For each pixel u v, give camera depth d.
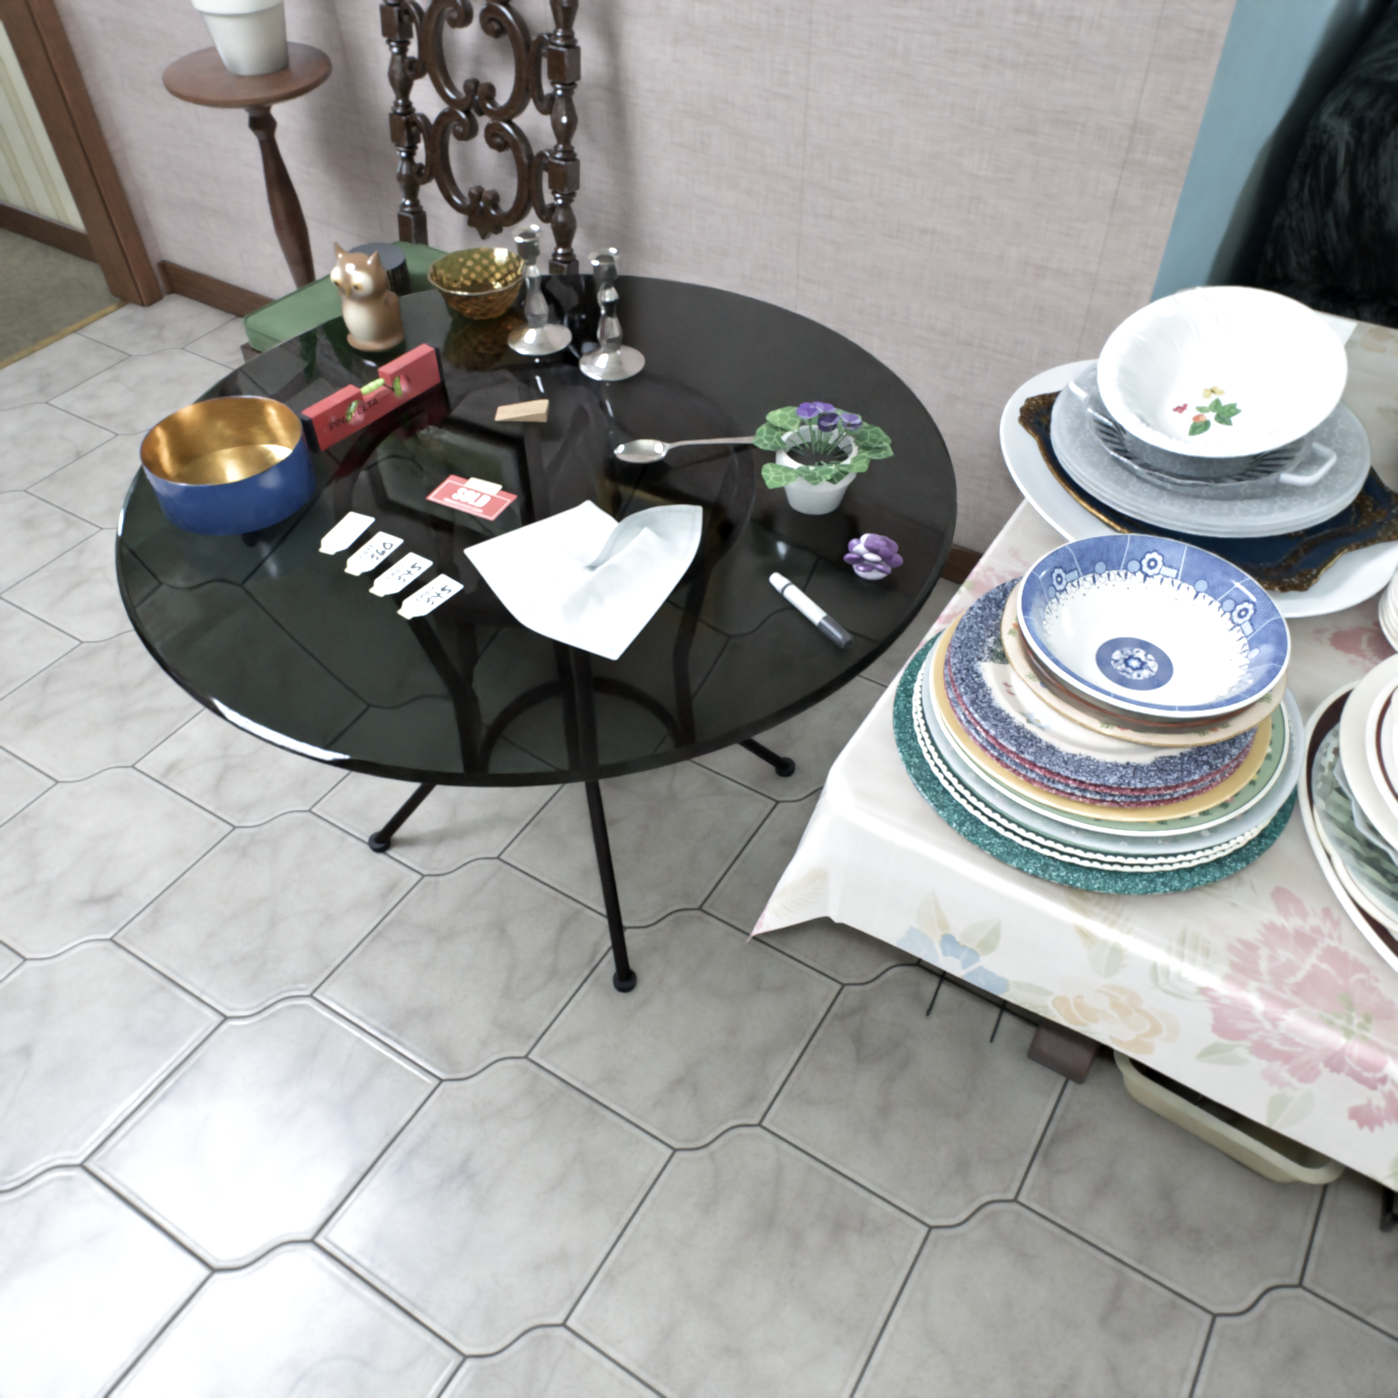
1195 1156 1.630
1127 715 1.016
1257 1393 1.436
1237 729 0.979
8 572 2.495
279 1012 1.790
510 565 1.412
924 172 1.952
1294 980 0.958
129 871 1.970
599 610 1.355
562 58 2.048
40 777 2.111
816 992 1.804
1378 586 1.211
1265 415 1.325
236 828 2.029
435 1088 1.705
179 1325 1.498
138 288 3.215
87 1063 1.739
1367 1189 1.599
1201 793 1.003
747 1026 1.766
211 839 2.014
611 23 2.090
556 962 1.843
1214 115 1.756
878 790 1.096
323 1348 1.477
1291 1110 0.997
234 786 2.092
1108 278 1.899
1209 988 0.962
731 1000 1.796
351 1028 1.771
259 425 1.562
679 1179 1.613
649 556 1.404
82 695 2.248
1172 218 1.792
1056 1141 1.645
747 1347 1.472
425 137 2.307
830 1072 1.715
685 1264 1.538
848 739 2.154
